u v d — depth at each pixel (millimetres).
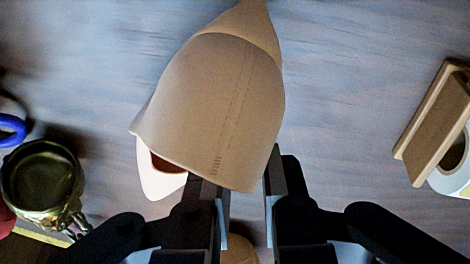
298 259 66
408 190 278
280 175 107
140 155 244
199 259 69
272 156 119
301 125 250
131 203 340
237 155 90
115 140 286
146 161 240
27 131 284
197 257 69
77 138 292
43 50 237
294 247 70
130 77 243
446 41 191
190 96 97
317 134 253
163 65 233
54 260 75
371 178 274
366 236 76
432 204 286
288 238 79
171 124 93
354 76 218
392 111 230
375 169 267
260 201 310
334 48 208
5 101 276
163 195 283
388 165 263
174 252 71
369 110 233
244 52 113
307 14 197
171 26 214
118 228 86
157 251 72
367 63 211
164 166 280
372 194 287
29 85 261
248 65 109
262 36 131
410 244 70
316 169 276
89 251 79
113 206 350
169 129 92
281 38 210
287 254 68
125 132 278
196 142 88
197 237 82
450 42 190
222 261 305
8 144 296
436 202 284
